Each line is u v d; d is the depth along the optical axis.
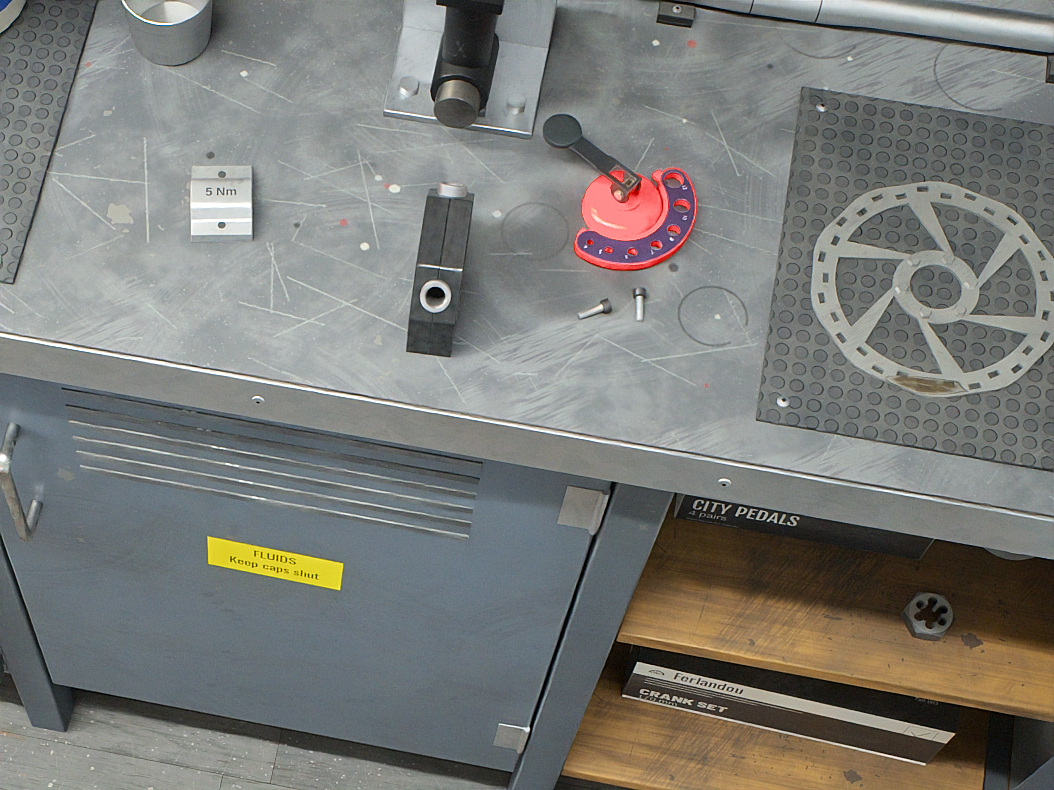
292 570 1.452
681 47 1.214
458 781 1.930
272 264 1.164
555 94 1.203
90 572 1.542
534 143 1.191
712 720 1.766
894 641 1.434
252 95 1.209
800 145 1.181
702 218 1.169
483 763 1.773
